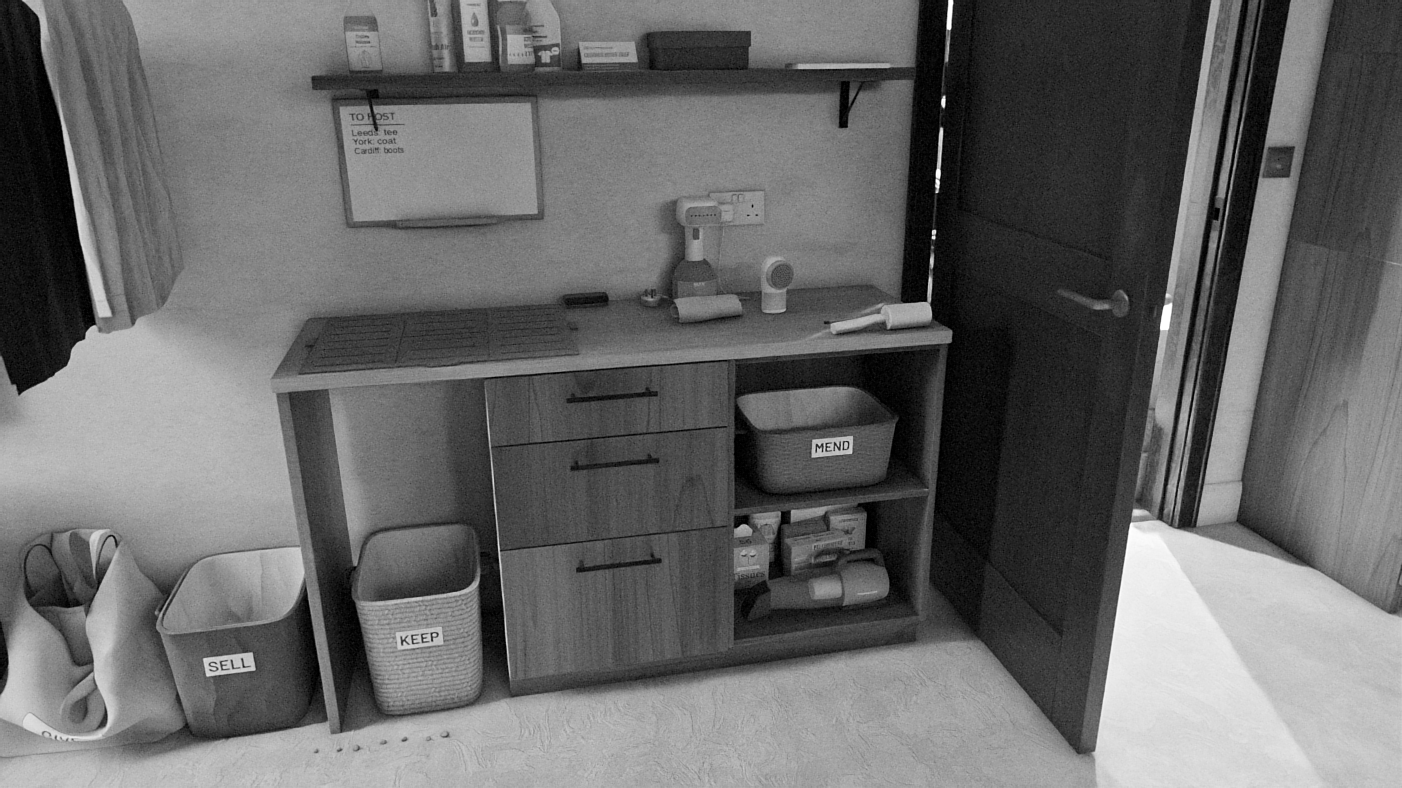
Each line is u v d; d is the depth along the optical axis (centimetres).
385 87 203.1
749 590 256.6
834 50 240.2
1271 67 264.6
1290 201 281.9
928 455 231.5
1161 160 169.5
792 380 263.3
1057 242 204.6
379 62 209.2
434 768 209.2
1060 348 207.0
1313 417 281.4
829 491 231.9
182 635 207.2
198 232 222.9
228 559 239.8
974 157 238.3
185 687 212.4
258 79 215.5
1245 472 308.9
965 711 225.5
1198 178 286.6
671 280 250.3
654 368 206.0
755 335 215.7
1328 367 275.0
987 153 231.8
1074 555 205.5
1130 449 186.7
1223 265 281.7
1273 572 283.7
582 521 214.0
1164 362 308.3
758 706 228.0
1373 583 266.1
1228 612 263.9
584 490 211.7
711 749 214.0
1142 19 173.3
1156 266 174.9
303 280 231.1
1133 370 181.4
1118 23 180.0
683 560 222.5
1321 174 272.2
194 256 224.4
